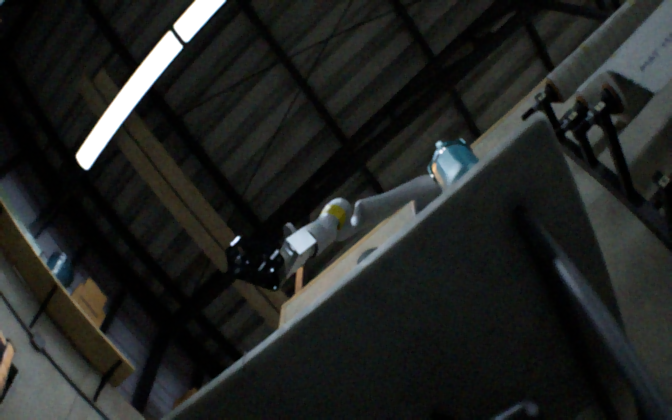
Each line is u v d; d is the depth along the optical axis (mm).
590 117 978
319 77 3723
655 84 754
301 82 3615
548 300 704
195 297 3947
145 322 3872
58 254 2860
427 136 3995
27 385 2206
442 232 650
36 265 2596
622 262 1050
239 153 3812
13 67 3173
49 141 3519
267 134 3800
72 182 3311
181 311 3969
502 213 643
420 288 682
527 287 692
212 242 3627
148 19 3431
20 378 2177
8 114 3189
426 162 4111
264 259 1093
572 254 674
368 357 726
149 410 3292
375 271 670
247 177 3926
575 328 704
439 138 4088
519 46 3861
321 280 2334
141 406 3139
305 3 3530
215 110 3742
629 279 994
